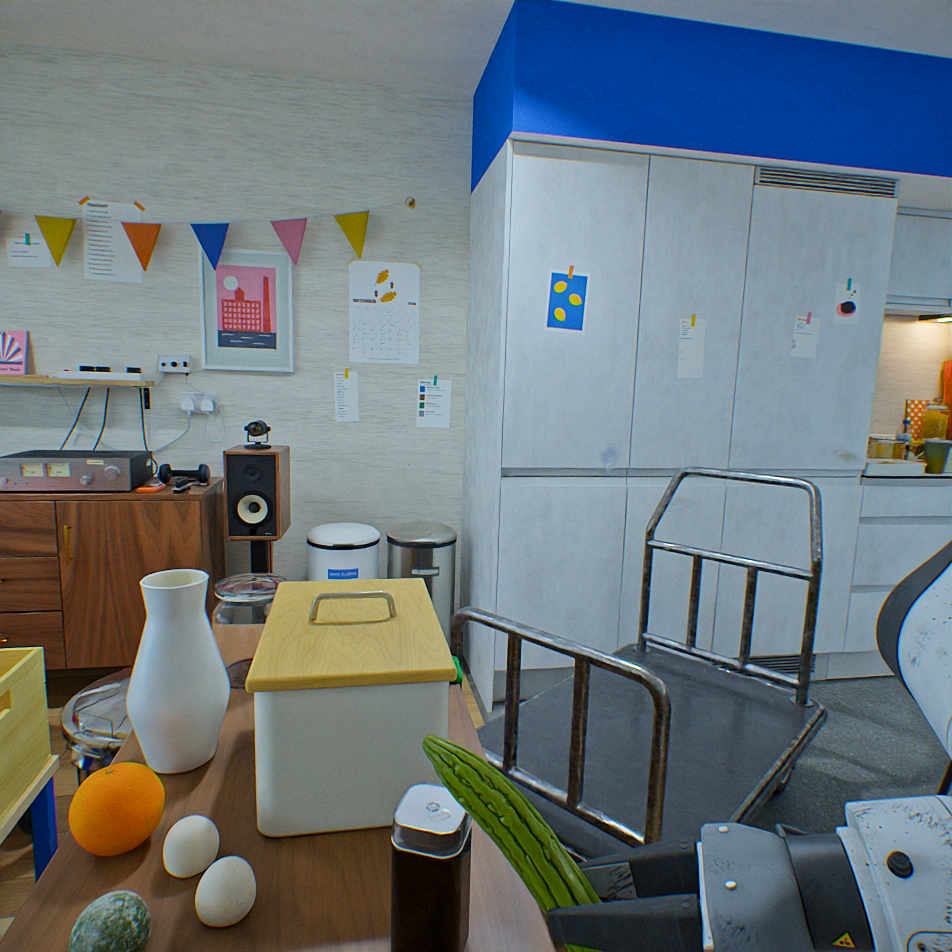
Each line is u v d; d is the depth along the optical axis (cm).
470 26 214.9
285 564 281.8
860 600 261.7
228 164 253.7
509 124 206.5
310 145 258.1
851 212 235.0
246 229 258.5
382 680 59.2
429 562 253.9
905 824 34.7
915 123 227.7
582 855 126.9
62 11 213.2
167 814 63.2
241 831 61.1
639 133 210.1
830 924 34.5
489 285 235.7
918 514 260.6
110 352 256.1
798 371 240.8
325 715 59.1
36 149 241.0
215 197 254.6
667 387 232.1
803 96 218.5
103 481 220.2
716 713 184.1
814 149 222.2
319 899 53.4
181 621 68.0
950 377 326.0
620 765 157.4
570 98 204.4
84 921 47.2
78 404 256.8
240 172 254.9
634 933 37.0
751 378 237.7
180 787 67.4
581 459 230.2
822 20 205.5
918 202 264.1
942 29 208.5
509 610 233.9
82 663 226.7
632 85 207.4
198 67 246.7
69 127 241.9
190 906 52.3
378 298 271.9
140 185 249.1
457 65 241.5
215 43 230.8
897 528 259.8
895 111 225.6
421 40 224.6
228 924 50.3
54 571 220.3
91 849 55.5
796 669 270.4
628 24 204.2
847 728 234.6
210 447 268.6
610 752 162.9
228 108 250.7
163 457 265.8
